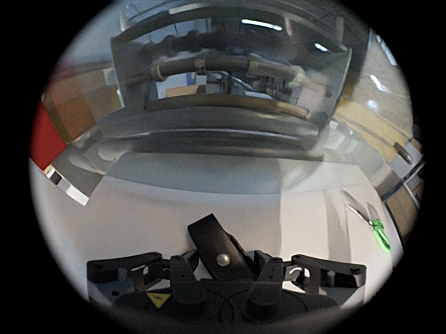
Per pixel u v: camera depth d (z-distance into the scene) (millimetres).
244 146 261
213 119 201
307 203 140
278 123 199
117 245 68
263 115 199
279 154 259
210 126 217
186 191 155
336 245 75
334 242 80
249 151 258
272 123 201
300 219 121
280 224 119
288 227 114
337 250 69
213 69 344
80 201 361
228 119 201
